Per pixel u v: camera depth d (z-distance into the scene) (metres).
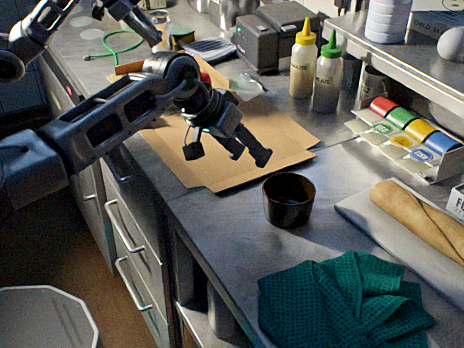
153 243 1.336
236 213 1.055
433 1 1.340
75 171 0.690
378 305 0.847
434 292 0.898
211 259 0.959
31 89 2.962
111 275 2.141
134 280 1.738
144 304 1.703
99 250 2.250
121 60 1.594
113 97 0.734
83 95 1.523
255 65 1.499
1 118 2.973
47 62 1.828
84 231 2.342
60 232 2.339
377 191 1.020
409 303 0.861
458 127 1.246
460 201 1.023
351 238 0.998
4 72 1.314
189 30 1.675
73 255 2.230
